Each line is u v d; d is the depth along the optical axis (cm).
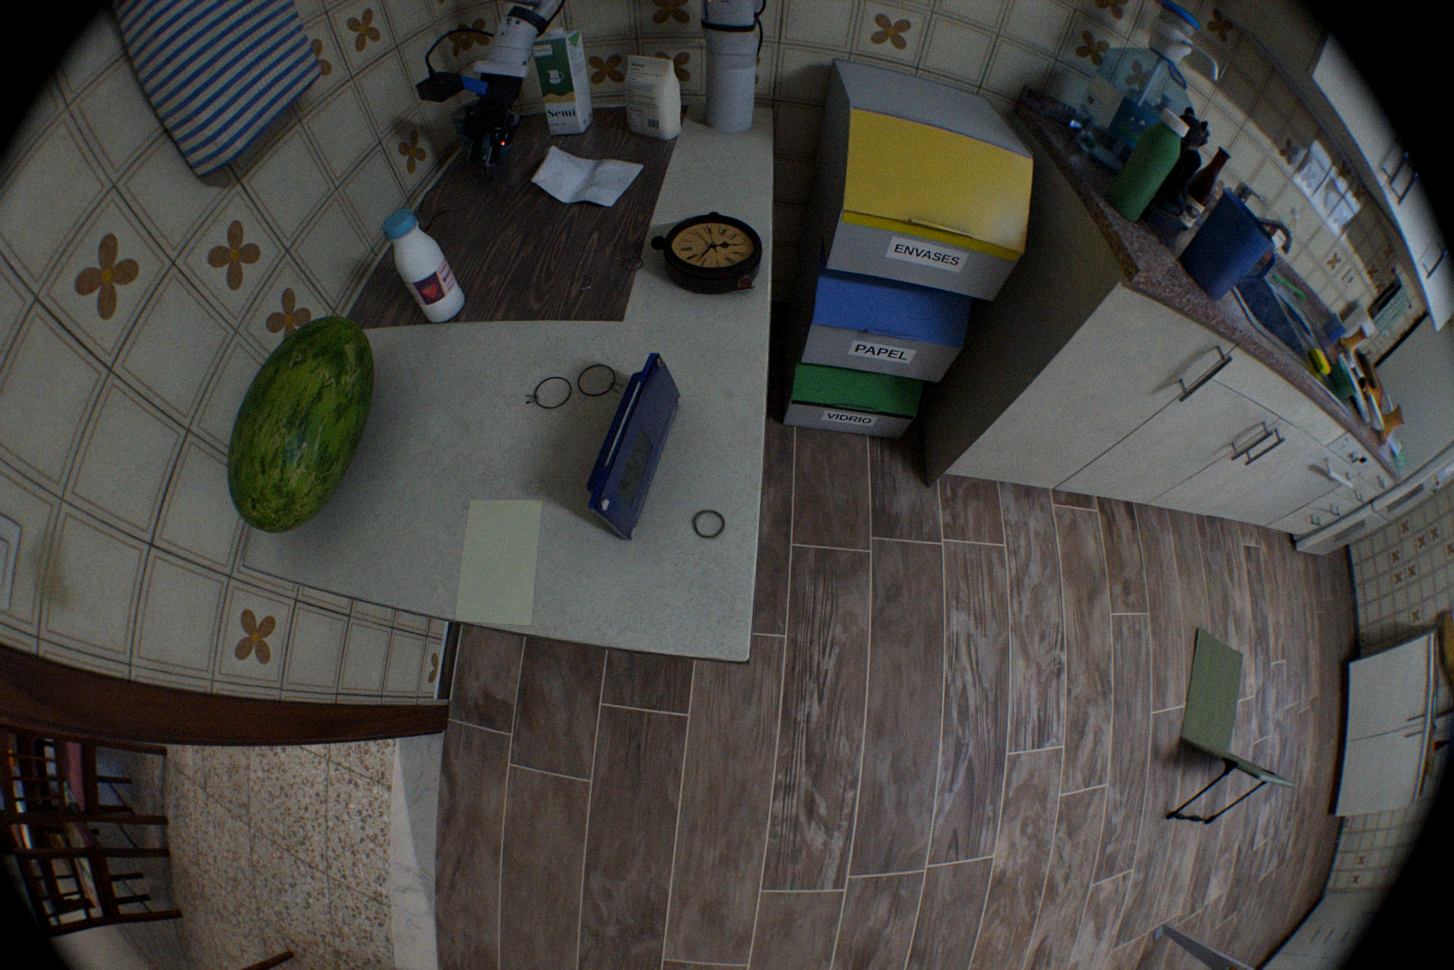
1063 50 49.7
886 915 90.1
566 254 62.0
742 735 108.7
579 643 44.4
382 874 90.0
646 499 49.1
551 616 44.8
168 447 33.0
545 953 85.7
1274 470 79.1
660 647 44.0
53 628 14.3
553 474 50.0
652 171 69.9
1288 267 58.7
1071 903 84.4
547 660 114.5
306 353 39.2
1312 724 87.1
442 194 70.4
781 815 101.5
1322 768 74.4
